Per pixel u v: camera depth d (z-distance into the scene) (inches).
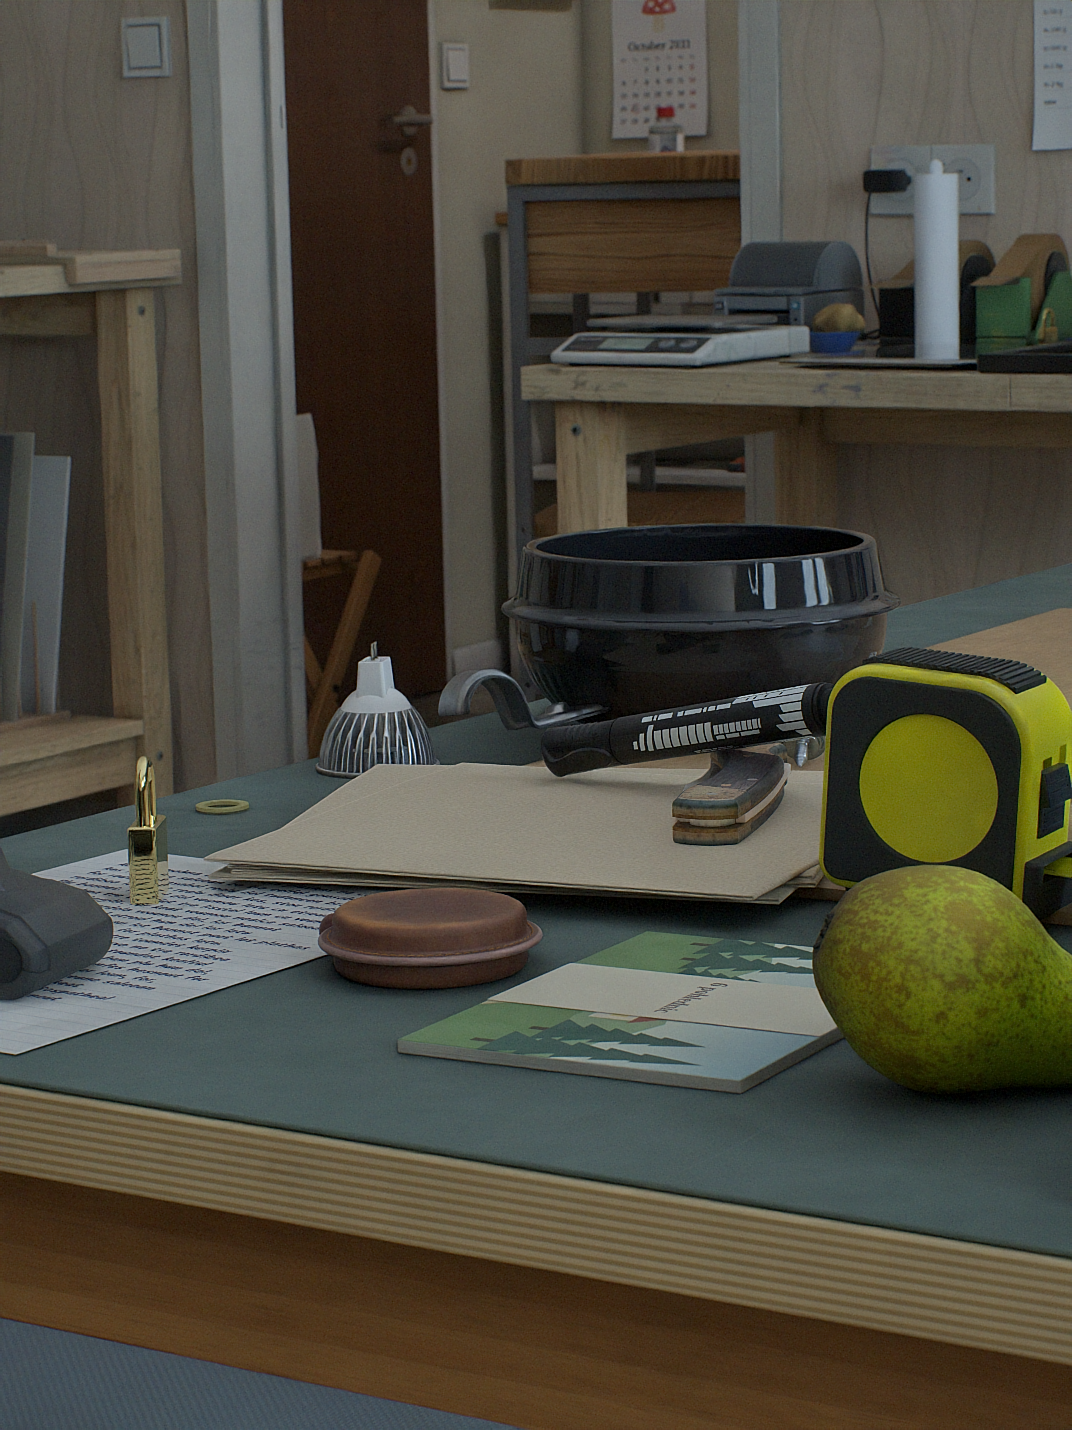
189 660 200.74
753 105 175.32
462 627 265.59
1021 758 43.26
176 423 198.77
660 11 269.37
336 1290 38.03
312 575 213.79
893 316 162.77
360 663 55.95
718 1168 34.12
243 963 43.05
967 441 169.04
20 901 41.84
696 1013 39.48
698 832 47.08
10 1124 38.13
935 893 35.90
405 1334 37.60
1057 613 71.32
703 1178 33.80
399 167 253.18
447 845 47.54
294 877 46.93
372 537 253.47
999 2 167.86
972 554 172.84
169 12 194.86
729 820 47.28
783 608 55.55
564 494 157.96
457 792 51.30
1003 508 171.57
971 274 164.71
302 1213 36.08
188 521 199.32
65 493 197.03
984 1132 35.13
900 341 162.73
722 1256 33.35
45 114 200.72
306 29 243.15
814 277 166.17
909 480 174.14
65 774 193.33
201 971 42.69
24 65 201.04
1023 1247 31.62
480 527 266.69
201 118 194.12
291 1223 36.22
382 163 251.46
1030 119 167.86
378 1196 35.51
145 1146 37.12
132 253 190.73
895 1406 34.40
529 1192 34.48
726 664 55.47
